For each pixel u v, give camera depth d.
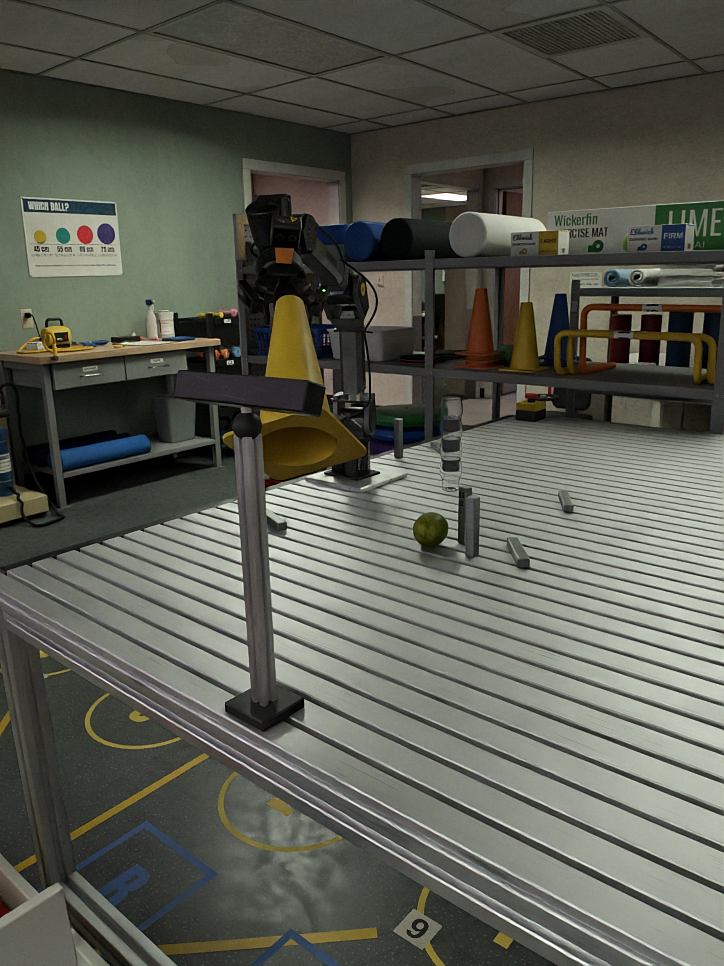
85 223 4.584
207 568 1.173
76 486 4.631
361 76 4.470
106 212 4.680
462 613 0.986
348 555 1.205
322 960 1.353
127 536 1.317
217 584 1.098
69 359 4.024
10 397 4.333
